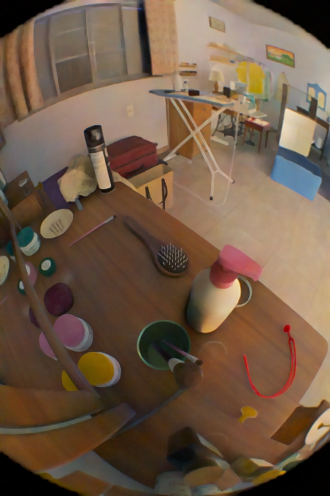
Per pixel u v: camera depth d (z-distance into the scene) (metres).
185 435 0.129
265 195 1.695
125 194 0.577
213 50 1.436
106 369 0.252
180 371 0.168
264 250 1.320
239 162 2.076
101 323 0.352
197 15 0.849
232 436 0.138
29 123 1.022
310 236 1.361
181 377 0.163
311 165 1.553
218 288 0.227
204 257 0.428
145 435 0.154
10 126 0.906
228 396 0.247
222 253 0.193
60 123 1.230
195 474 0.053
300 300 1.046
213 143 2.406
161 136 2.096
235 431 0.143
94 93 1.236
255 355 0.288
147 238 0.456
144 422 0.168
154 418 0.172
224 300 0.232
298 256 1.257
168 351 0.310
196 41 1.272
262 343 0.300
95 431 0.105
